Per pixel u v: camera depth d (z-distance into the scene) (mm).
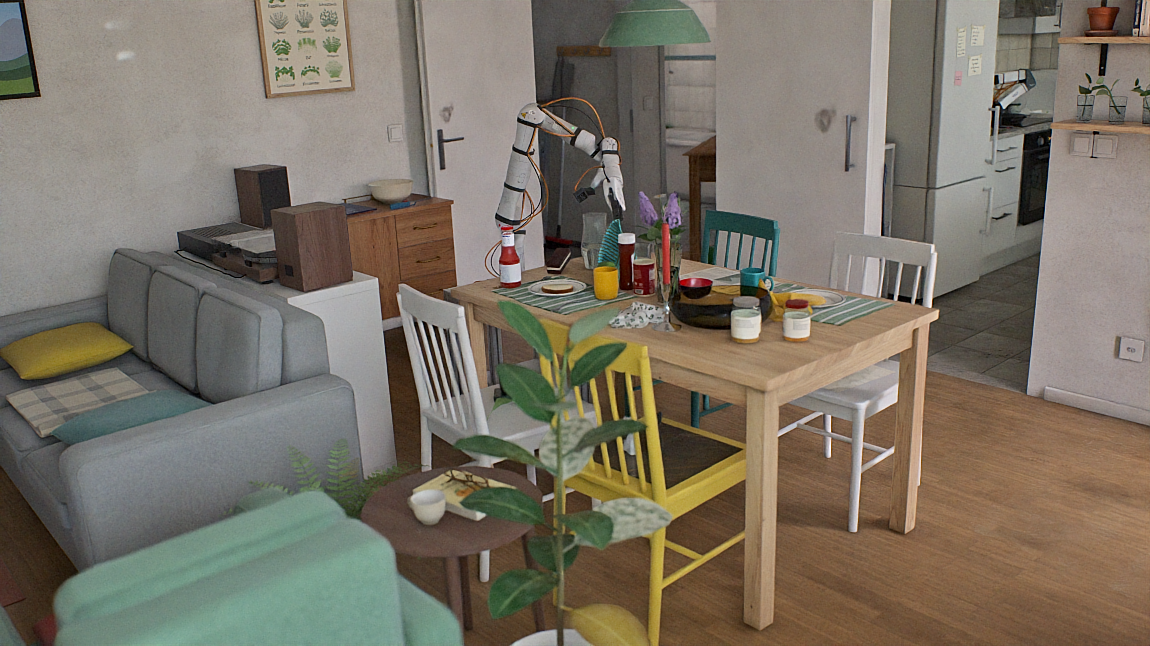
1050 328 4110
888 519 3262
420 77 5271
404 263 5117
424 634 1764
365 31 5178
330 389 3015
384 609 1680
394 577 1699
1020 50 7071
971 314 5415
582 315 3081
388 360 5091
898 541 3122
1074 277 3985
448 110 5409
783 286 3299
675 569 3027
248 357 3028
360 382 3627
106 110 4405
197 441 2747
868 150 4526
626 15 2939
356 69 5187
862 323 2875
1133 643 2551
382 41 5255
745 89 4972
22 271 4303
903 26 5313
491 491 2135
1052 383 4156
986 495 3388
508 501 2105
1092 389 4030
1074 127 3663
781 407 4246
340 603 1616
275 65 4872
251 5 4749
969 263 5812
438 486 2472
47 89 4226
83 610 1467
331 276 3486
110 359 3809
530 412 1999
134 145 4517
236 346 3066
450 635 1792
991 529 3163
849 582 2909
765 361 2595
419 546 2236
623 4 6402
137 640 1415
